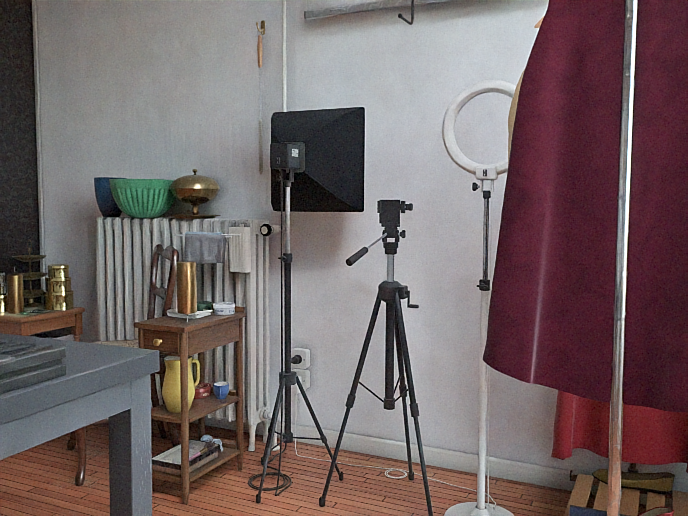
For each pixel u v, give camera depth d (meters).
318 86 2.809
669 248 1.366
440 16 2.567
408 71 2.636
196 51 3.065
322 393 2.894
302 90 2.843
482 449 2.178
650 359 1.401
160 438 2.980
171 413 2.384
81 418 0.954
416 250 2.668
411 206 2.214
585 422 2.205
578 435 2.216
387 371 2.285
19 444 0.860
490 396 2.576
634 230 1.396
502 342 1.487
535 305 1.458
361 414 2.819
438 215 2.620
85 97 3.372
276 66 2.890
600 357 1.443
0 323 3.114
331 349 2.861
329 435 2.876
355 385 2.282
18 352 0.887
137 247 3.029
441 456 2.663
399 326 2.229
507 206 1.481
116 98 3.286
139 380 1.062
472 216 2.562
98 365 0.986
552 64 1.430
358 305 2.793
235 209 3.028
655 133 1.366
